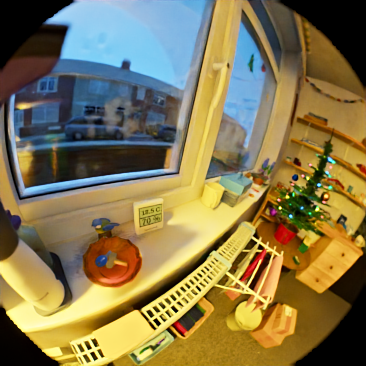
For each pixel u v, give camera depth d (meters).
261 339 0.448
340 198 0.885
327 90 0.723
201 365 0.352
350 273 0.497
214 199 0.403
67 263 0.168
